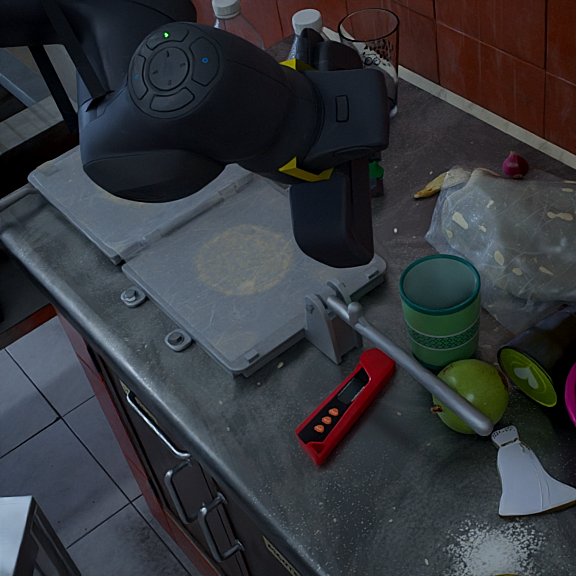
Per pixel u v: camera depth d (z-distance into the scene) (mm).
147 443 1739
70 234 1450
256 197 1404
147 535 2131
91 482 2253
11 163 1592
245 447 1131
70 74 3038
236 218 1380
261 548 1430
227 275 1303
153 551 2101
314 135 779
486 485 1046
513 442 1066
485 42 1399
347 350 1201
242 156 749
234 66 689
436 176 1406
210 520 1649
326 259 874
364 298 1264
